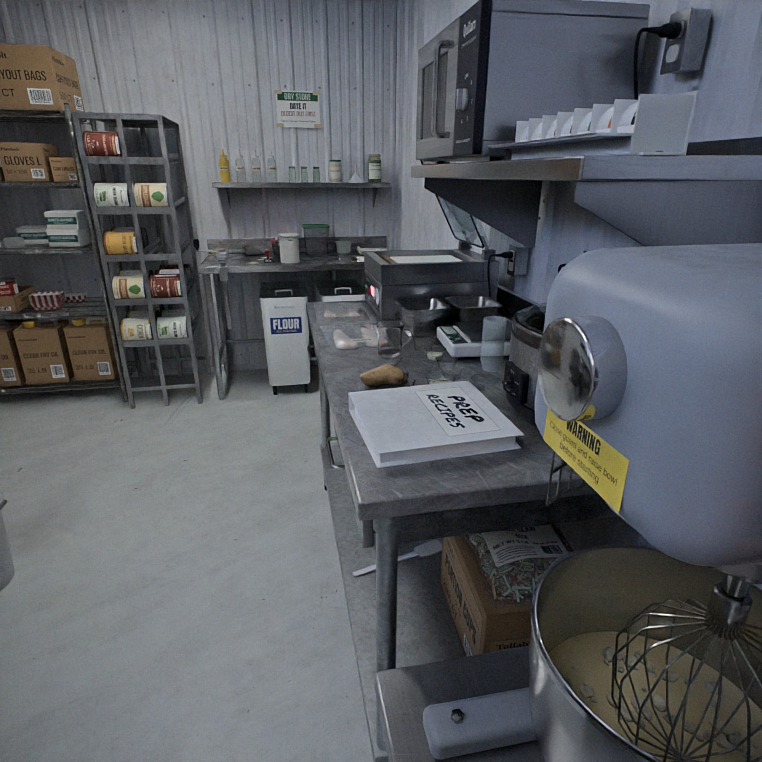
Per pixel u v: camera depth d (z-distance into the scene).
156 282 3.128
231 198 3.586
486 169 1.080
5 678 1.585
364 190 3.744
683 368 0.354
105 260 3.027
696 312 0.353
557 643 0.786
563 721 0.572
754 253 0.462
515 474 0.946
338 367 1.467
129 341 3.218
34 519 2.301
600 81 1.170
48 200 3.390
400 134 3.568
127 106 3.297
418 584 1.609
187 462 2.752
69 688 1.552
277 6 3.258
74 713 1.482
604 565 0.773
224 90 3.364
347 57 3.425
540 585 0.691
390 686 0.940
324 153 3.610
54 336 3.310
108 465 2.723
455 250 2.147
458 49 1.217
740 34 0.992
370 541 1.019
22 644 1.696
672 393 0.365
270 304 3.300
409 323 1.709
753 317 0.330
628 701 0.705
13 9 3.030
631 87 1.187
